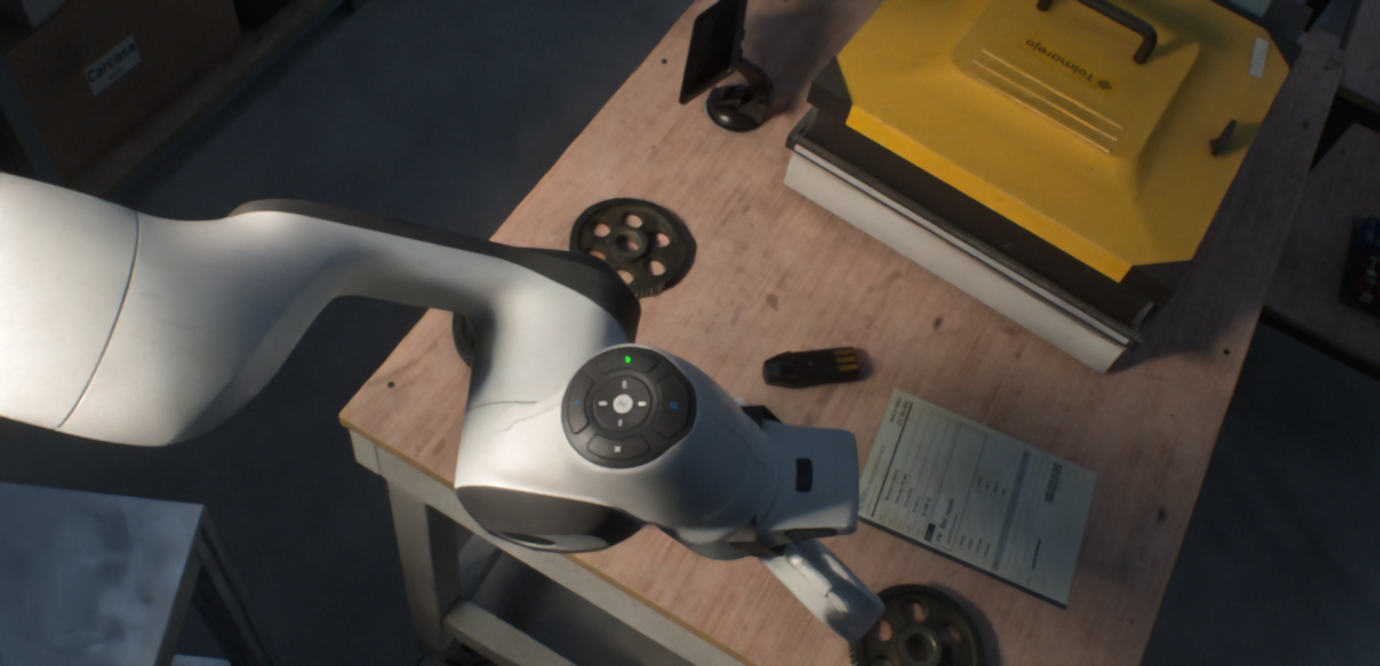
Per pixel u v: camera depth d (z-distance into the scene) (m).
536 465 0.663
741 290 1.210
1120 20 1.186
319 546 1.847
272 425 1.940
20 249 0.516
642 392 0.634
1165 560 1.119
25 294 0.514
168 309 0.549
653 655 1.833
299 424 1.948
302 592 1.806
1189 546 2.069
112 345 0.535
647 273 1.192
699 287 1.205
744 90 1.308
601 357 0.649
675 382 0.636
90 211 0.548
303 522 1.863
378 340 2.049
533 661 1.533
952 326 1.225
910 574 1.075
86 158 2.012
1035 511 1.125
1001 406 1.183
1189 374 1.237
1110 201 1.130
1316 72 1.515
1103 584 1.097
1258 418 2.232
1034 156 1.146
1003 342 1.224
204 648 1.743
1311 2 2.227
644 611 1.064
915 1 1.237
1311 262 1.969
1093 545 1.117
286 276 0.603
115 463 1.869
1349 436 2.241
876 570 1.072
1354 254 1.988
